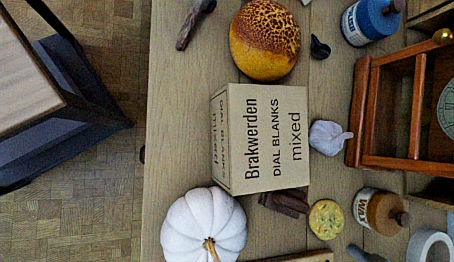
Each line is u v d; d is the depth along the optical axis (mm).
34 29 850
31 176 729
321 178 373
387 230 356
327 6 387
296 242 353
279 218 344
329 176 379
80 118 346
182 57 300
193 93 303
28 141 636
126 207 942
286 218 348
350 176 395
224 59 320
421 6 418
